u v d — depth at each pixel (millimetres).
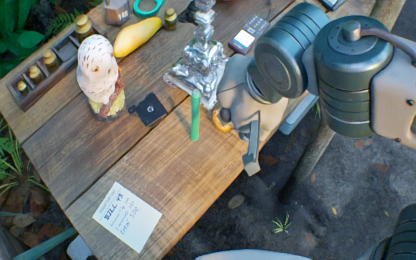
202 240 1336
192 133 629
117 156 625
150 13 781
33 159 613
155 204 587
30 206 1355
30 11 1590
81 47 518
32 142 629
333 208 1414
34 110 662
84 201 582
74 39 720
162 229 568
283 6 829
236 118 482
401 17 2013
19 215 1291
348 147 1554
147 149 635
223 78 487
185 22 786
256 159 441
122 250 548
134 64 724
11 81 661
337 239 1353
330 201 1430
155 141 643
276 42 325
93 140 637
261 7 822
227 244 1333
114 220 569
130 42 706
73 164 613
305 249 1332
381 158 1535
